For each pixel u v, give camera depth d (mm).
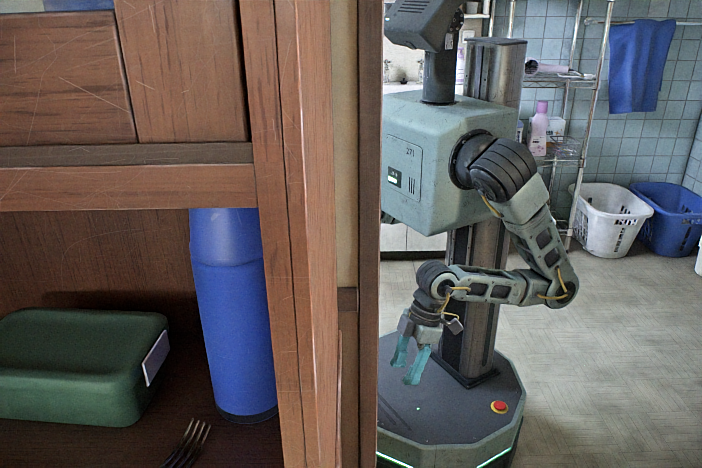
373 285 631
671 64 2646
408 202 1147
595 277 2486
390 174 1180
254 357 473
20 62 178
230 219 415
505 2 2514
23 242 588
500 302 1061
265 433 497
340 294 633
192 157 190
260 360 478
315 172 251
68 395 482
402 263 2635
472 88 1176
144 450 479
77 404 488
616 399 1750
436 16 933
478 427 1318
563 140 2599
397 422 1338
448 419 1345
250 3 167
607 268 2563
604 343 2027
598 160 2876
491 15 2499
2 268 603
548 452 1556
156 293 619
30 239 586
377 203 584
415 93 1204
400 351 1084
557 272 1079
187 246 592
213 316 453
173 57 178
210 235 419
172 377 570
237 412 499
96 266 603
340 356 603
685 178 2905
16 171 192
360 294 637
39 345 512
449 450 1264
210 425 485
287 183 195
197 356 603
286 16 169
